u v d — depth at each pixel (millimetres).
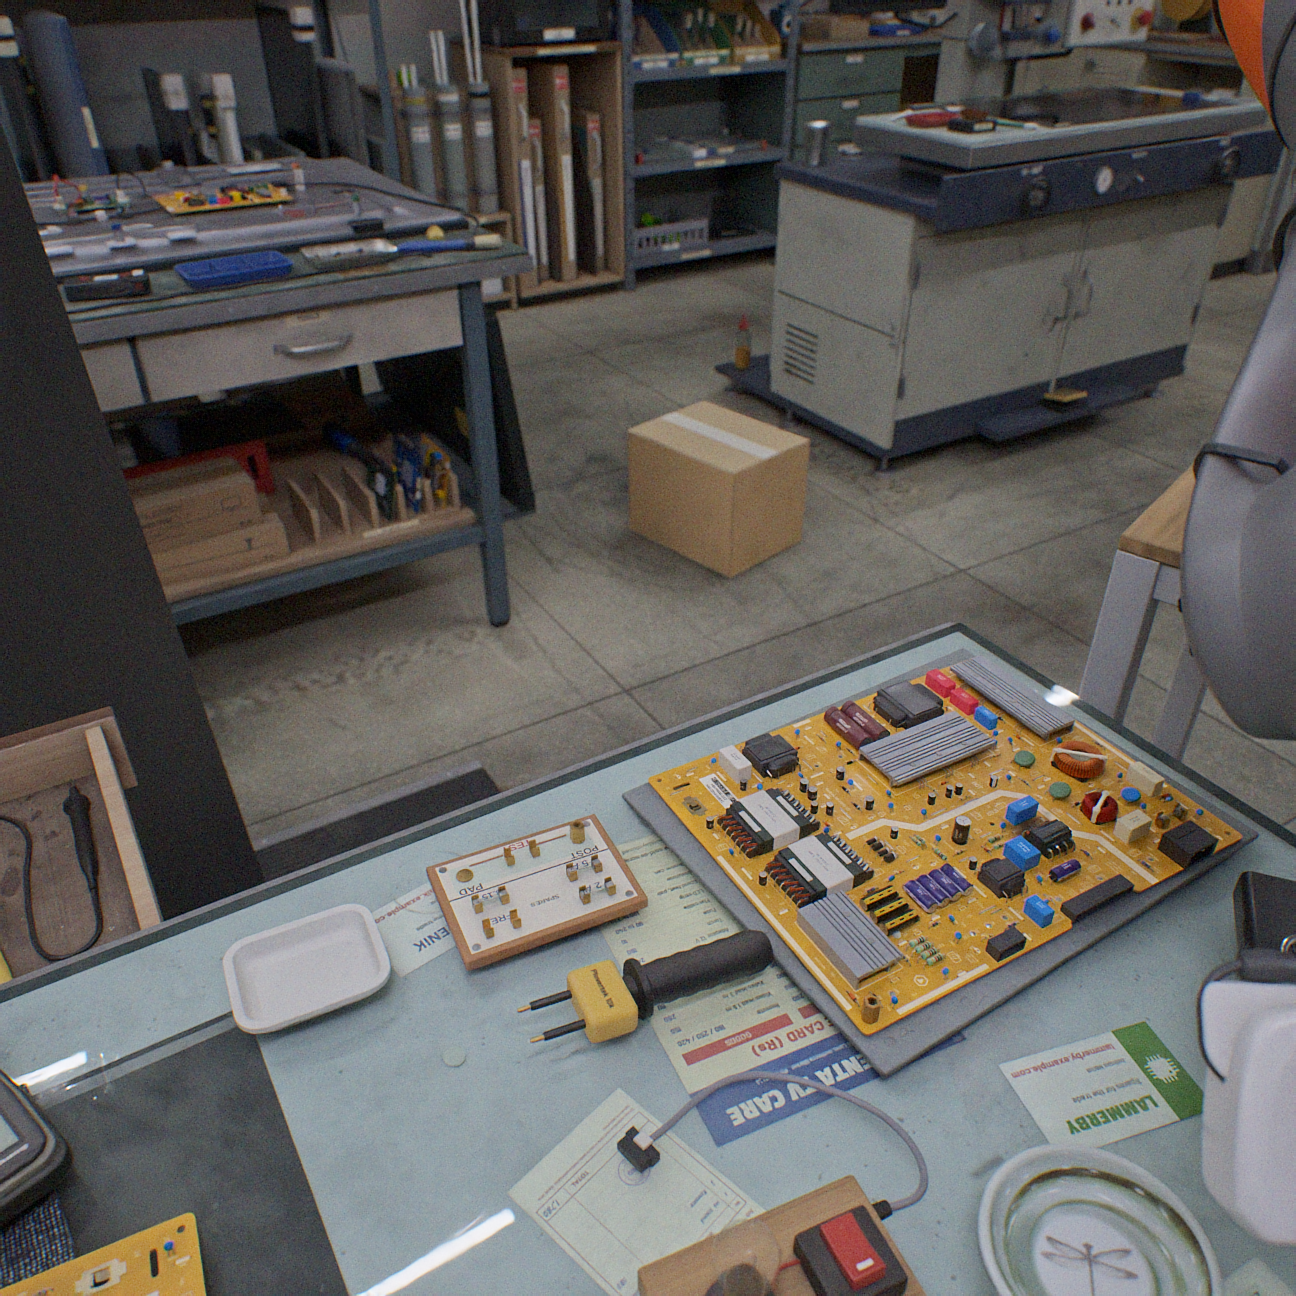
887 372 2818
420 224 2070
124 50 3627
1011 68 5378
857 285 2819
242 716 2115
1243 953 380
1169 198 3025
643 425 2624
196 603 2000
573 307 4319
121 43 3614
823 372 3038
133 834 756
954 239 2682
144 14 3609
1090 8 3029
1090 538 2702
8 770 837
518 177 4018
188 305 1729
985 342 2915
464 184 3980
